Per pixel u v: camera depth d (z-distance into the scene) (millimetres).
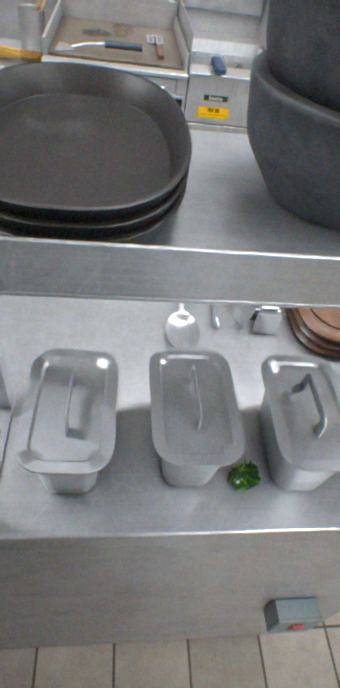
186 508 565
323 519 577
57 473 470
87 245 235
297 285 266
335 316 778
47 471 469
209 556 643
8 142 317
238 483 579
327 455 527
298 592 839
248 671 1197
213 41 2083
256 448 635
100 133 344
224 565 681
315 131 273
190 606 864
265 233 327
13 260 239
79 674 1149
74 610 825
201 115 1857
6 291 255
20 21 1957
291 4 255
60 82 384
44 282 252
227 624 1019
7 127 332
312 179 295
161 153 334
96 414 527
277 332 801
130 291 261
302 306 279
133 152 329
